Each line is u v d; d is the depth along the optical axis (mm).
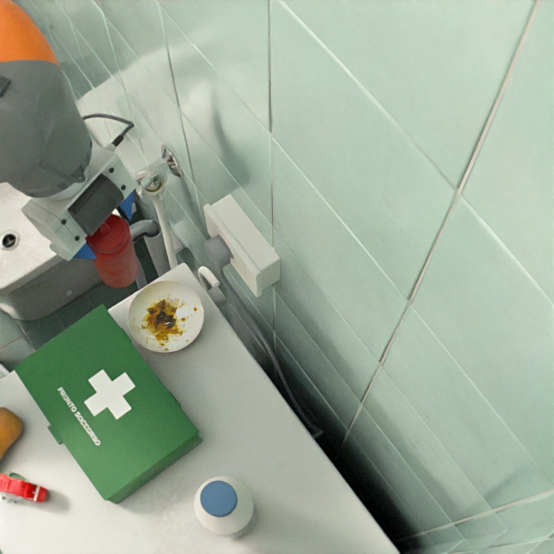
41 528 1141
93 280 2156
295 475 1173
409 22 413
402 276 645
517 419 599
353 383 1017
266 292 1165
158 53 909
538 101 355
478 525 879
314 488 1165
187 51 803
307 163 687
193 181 1163
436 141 466
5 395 1219
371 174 580
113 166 840
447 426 770
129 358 1159
